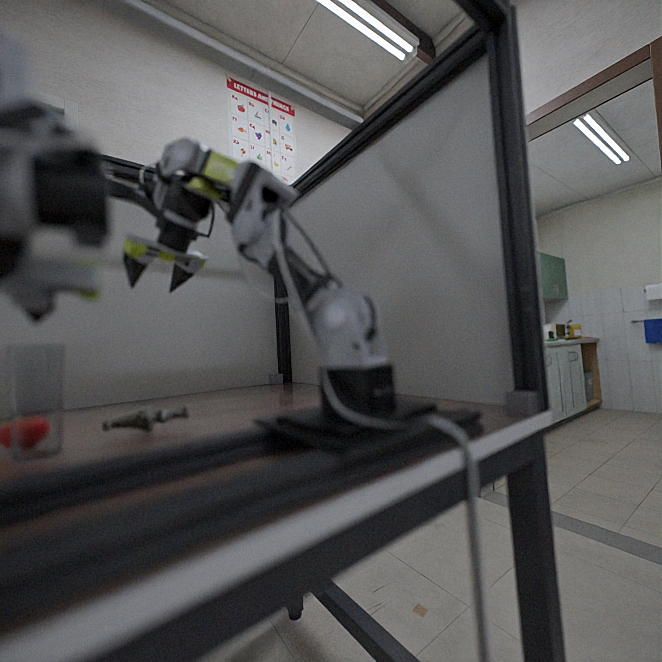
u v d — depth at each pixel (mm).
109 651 181
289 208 1245
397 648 802
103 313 935
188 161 524
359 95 2607
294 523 244
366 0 1750
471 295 661
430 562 1427
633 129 2792
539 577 519
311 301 414
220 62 660
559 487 2059
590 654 992
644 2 1364
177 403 865
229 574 213
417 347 771
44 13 1557
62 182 226
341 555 280
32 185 218
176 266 649
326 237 1057
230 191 582
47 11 1564
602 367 4121
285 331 1255
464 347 675
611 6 1448
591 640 1036
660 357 3701
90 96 1636
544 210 4467
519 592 543
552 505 1848
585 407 3714
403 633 1090
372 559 1467
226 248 1170
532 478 524
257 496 241
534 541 523
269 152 2205
